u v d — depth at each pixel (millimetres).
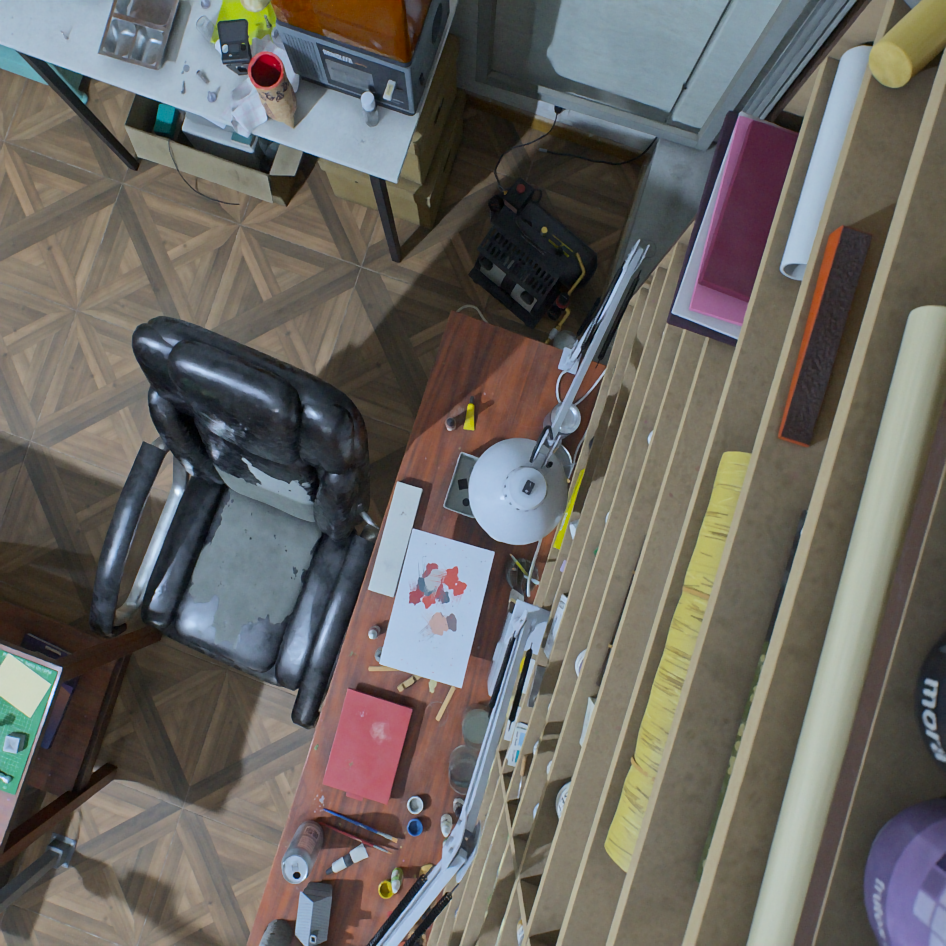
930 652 253
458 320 1615
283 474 1572
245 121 1709
